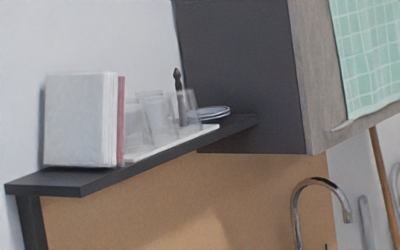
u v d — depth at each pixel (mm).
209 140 2281
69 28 2227
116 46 2346
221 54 2451
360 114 2544
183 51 2511
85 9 2267
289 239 2898
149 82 2438
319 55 2396
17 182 2066
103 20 2312
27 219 2093
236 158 2696
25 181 2065
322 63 2407
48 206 2159
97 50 2297
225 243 2656
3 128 2077
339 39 2462
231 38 2425
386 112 2660
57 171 2115
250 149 2467
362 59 2542
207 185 2596
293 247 2914
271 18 2353
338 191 2703
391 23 2662
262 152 2450
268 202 2814
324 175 3051
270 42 2369
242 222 2716
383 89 2637
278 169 2855
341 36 2471
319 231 3027
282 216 2870
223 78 2464
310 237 2987
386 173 3390
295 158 2924
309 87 2360
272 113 2409
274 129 2416
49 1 2180
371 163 3309
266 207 2806
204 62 2484
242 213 2716
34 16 2146
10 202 2091
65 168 2132
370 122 2591
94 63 2289
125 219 2350
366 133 3283
